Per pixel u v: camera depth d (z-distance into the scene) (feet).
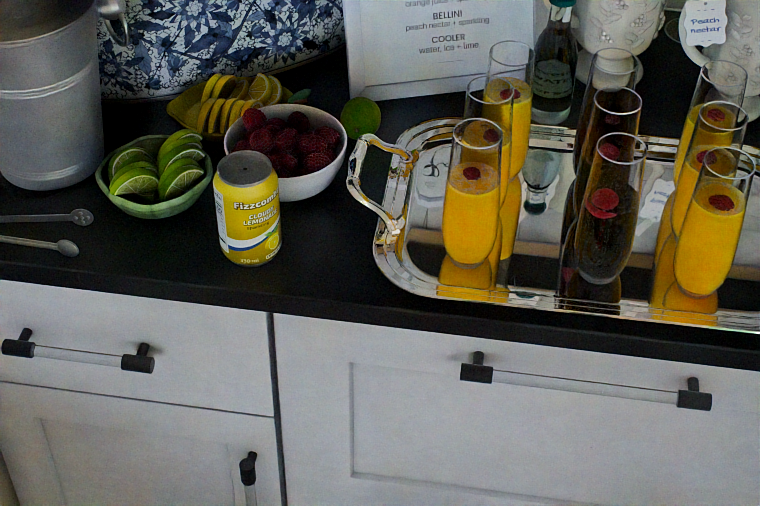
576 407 4.226
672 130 4.600
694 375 3.982
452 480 4.644
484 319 3.845
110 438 4.812
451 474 4.618
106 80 4.573
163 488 5.005
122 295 4.156
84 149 4.239
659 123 4.633
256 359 4.283
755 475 4.334
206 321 4.182
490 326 3.858
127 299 4.167
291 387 4.363
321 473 4.710
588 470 4.466
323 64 4.906
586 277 3.972
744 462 4.292
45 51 3.838
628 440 4.308
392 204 4.182
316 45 4.844
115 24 4.385
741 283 3.959
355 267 4.014
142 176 4.061
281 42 4.727
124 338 4.319
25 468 5.025
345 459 4.620
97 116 4.242
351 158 4.125
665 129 4.605
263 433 4.586
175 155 4.125
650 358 3.846
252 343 4.225
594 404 4.199
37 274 4.030
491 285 3.939
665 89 4.803
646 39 4.615
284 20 4.660
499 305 3.822
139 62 4.524
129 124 4.589
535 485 4.583
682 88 4.810
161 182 4.117
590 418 4.256
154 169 4.136
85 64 4.019
